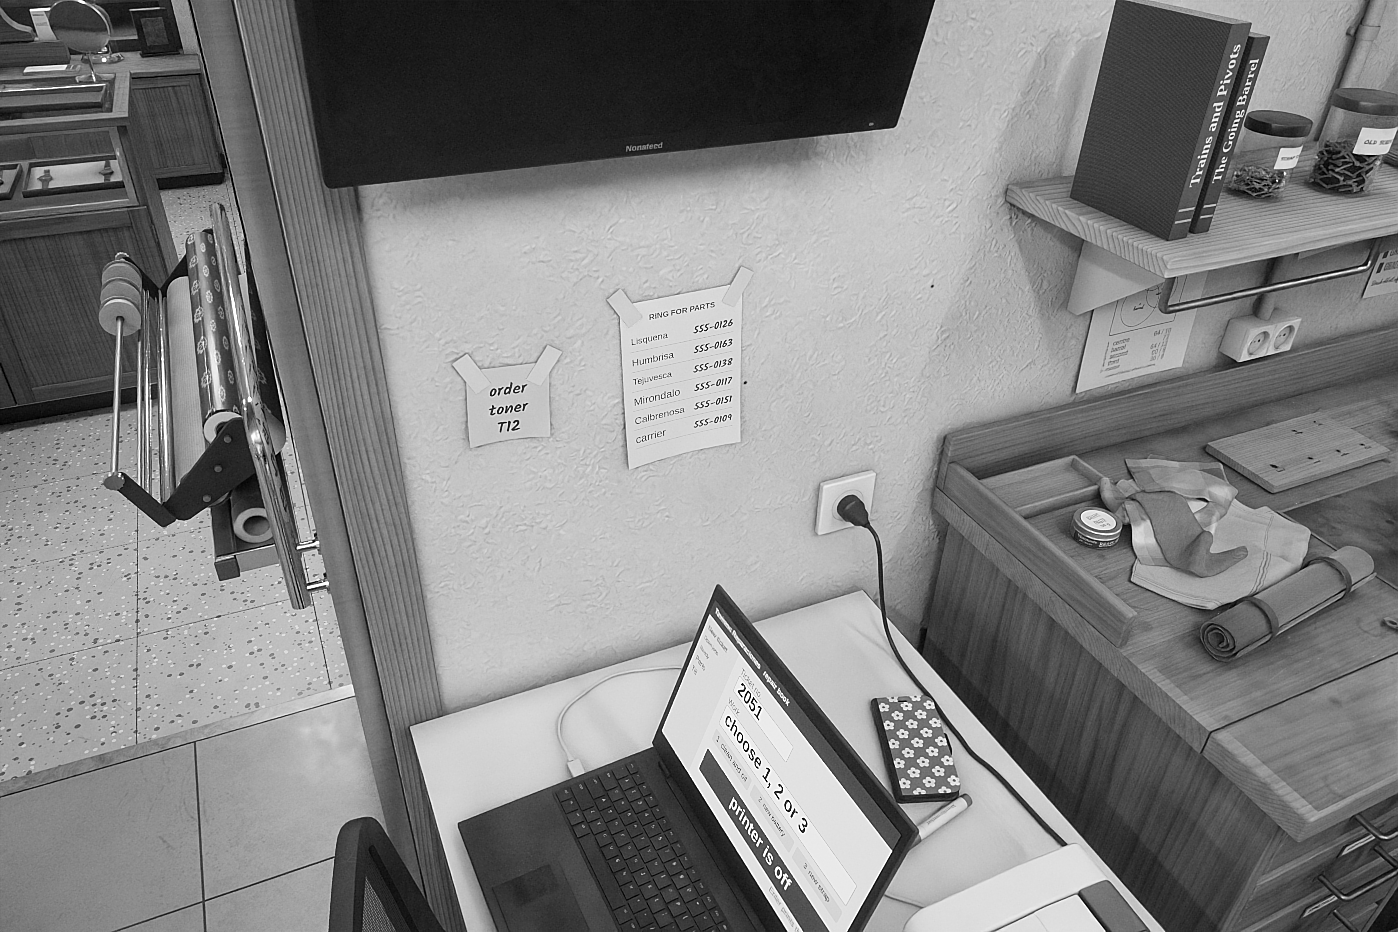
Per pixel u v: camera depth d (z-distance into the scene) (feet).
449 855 3.627
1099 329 4.686
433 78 2.546
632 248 3.453
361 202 2.994
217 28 2.645
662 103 2.871
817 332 3.992
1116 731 4.054
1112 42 3.529
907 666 4.452
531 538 3.924
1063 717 4.342
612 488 3.965
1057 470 4.848
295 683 7.555
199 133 16.151
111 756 6.943
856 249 3.859
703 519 4.261
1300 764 3.410
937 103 3.669
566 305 3.460
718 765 3.594
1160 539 4.367
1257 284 5.027
